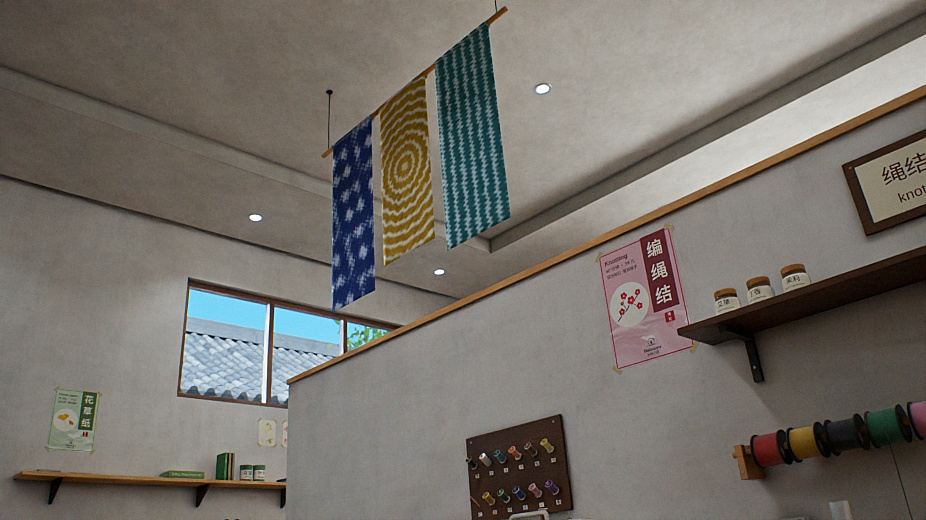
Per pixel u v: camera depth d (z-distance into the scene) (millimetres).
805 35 4256
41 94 4048
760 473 1805
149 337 5154
